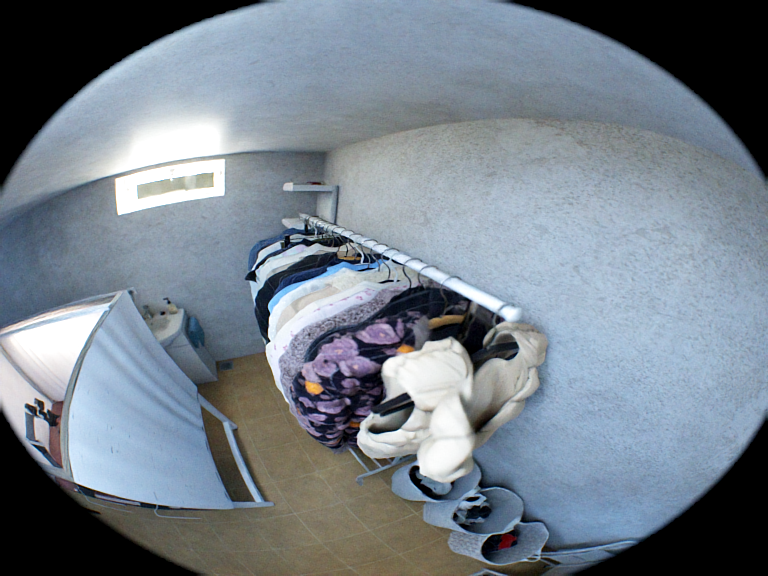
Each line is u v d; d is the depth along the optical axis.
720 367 0.148
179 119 0.314
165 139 0.452
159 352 0.777
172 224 1.191
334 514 0.827
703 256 0.190
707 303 0.197
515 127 0.414
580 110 0.220
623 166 0.265
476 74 0.200
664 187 0.211
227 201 1.317
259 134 0.715
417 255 0.941
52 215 0.460
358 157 1.069
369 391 0.451
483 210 0.628
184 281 1.477
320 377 0.384
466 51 0.121
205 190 1.291
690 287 0.231
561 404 0.540
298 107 0.435
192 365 1.560
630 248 0.336
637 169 0.242
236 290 1.767
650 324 0.325
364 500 0.972
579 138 0.306
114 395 0.340
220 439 1.254
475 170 0.589
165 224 1.160
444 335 0.497
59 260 0.680
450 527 0.556
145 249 1.164
